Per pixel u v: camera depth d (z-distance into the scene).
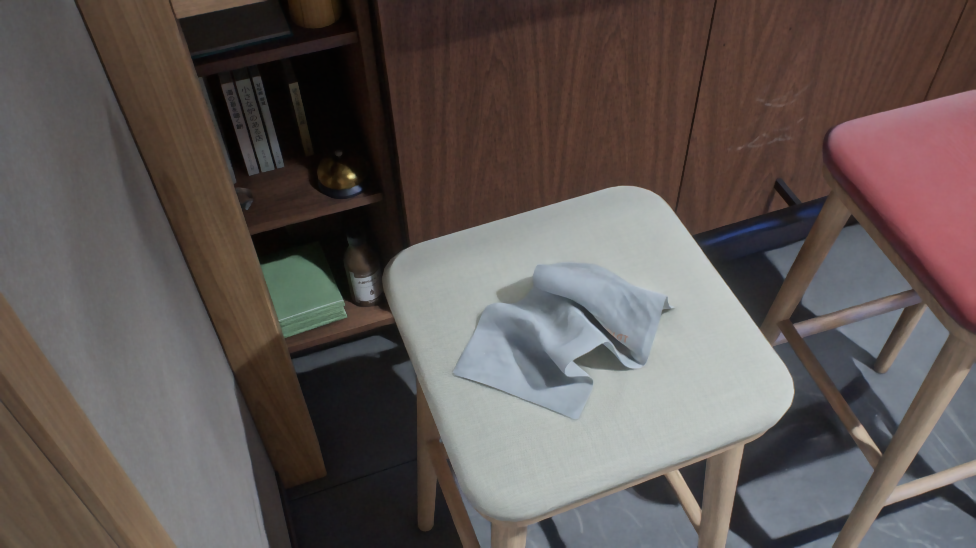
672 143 1.496
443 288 0.925
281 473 1.479
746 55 1.407
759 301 1.772
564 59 1.282
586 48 1.282
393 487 1.521
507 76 1.268
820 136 1.625
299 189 1.428
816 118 1.583
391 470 1.542
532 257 0.951
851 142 1.068
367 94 1.271
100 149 0.721
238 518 0.899
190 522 0.650
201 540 0.672
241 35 1.178
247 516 0.972
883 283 1.797
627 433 0.813
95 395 0.489
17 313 0.397
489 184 1.412
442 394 0.846
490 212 1.460
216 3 0.860
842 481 1.516
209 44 1.166
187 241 1.051
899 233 0.987
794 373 1.660
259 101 1.357
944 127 1.077
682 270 0.937
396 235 1.486
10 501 0.393
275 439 1.403
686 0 1.283
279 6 1.221
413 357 0.888
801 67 1.473
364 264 1.568
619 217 0.988
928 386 1.042
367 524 1.478
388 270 0.958
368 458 1.558
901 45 1.522
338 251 1.744
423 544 1.454
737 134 1.538
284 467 1.469
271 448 1.417
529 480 0.786
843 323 1.426
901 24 1.483
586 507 1.492
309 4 1.172
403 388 1.651
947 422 1.587
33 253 0.449
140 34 0.848
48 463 0.384
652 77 1.369
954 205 0.991
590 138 1.418
